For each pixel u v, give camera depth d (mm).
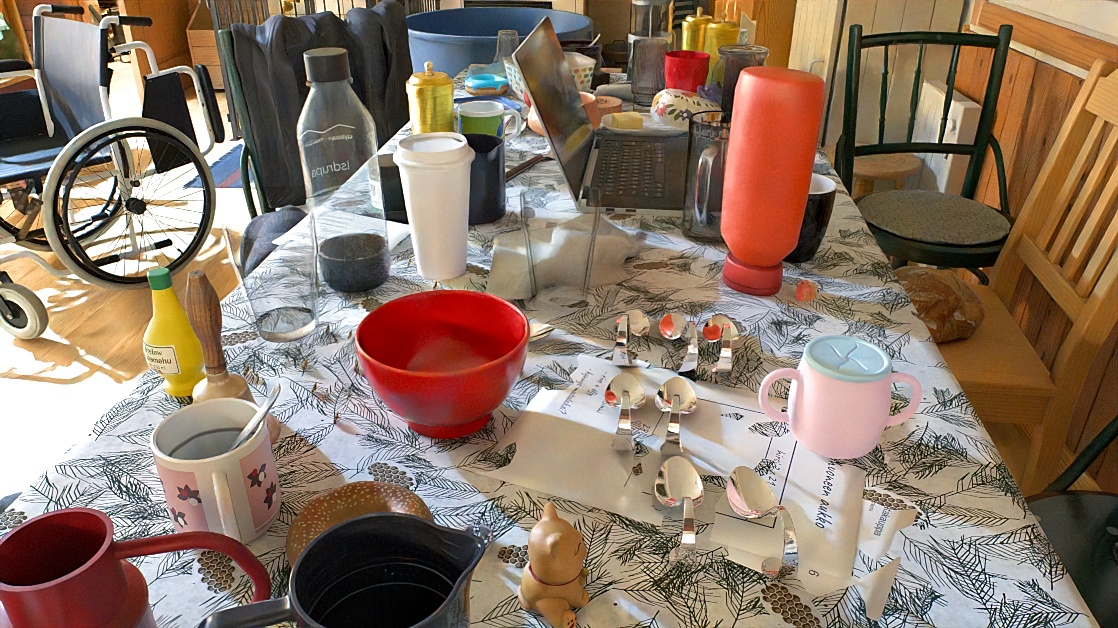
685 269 1018
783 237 908
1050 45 1925
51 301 2555
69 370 2199
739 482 647
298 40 1866
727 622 536
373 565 466
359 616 478
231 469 560
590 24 2527
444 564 455
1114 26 1666
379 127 2005
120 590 425
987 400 1365
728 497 630
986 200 2230
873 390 645
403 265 1024
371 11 1947
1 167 2422
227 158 3840
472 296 762
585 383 787
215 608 543
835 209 1193
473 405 664
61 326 2413
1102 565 974
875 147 2064
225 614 392
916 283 1457
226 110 4645
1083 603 549
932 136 2392
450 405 655
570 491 649
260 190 1965
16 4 5220
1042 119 1953
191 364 743
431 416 666
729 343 772
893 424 693
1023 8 2086
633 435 714
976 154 2067
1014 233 1582
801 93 832
